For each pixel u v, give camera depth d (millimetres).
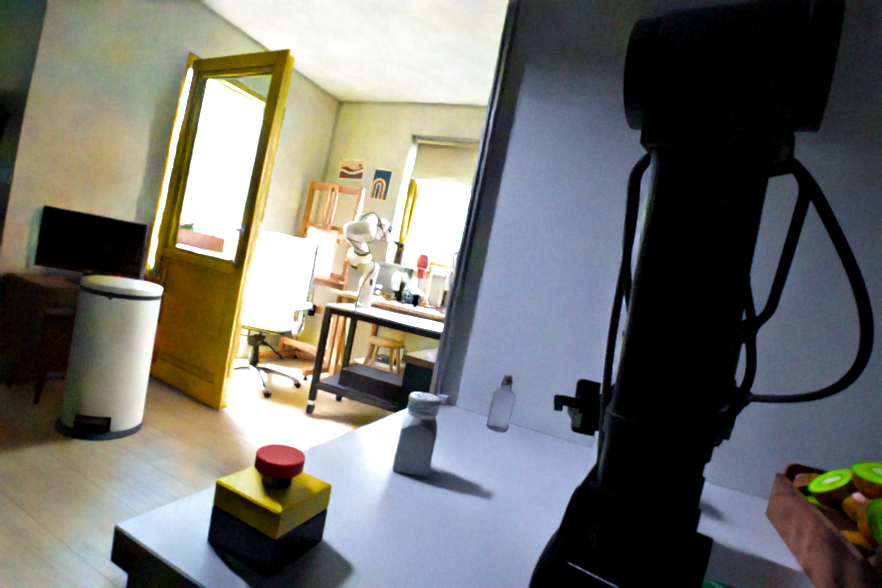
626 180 818
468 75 3258
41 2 2159
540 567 284
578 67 859
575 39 863
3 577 1120
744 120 188
